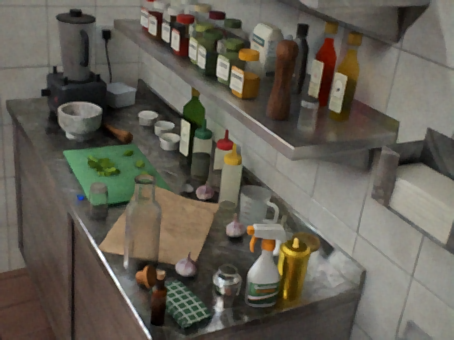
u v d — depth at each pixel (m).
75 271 2.135
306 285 1.645
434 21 1.344
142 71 2.851
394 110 1.477
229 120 2.189
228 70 1.646
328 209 1.750
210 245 1.770
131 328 1.666
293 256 1.523
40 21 2.559
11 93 2.629
